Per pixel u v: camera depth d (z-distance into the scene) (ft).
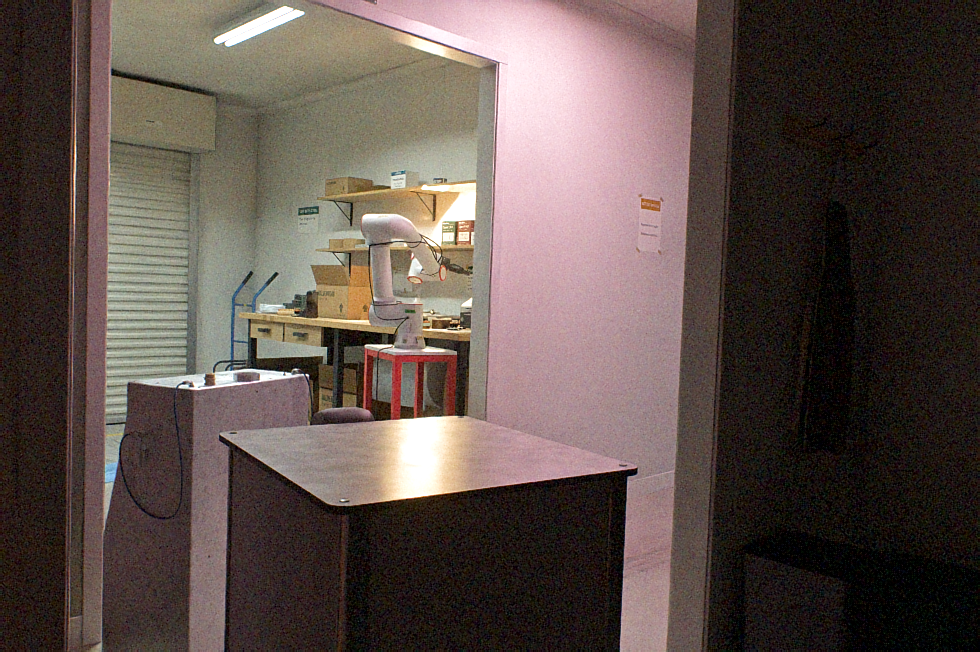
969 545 8.656
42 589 3.137
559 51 12.013
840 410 8.431
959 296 8.714
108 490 13.234
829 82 8.151
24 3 2.978
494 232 11.196
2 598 3.080
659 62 13.884
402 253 16.962
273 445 3.536
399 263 17.039
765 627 6.830
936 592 8.661
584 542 3.270
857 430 9.250
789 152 7.605
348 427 4.058
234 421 6.754
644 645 8.093
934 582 8.678
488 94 11.207
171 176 19.842
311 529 2.915
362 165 18.013
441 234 16.033
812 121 7.922
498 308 11.341
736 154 6.801
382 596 2.751
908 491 9.101
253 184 21.564
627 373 13.747
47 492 3.129
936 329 8.882
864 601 6.562
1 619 3.081
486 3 10.894
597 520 3.304
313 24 14.237
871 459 9.394
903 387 9.134
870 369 9.397
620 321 13.514
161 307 19.811
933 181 8.897
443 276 12.859
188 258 20.270
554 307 12.276
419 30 10.044
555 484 3.098
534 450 3.642
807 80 7.789
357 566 2.667
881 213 9.299
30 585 3.105
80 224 7.413
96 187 7.450
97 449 7.593
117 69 17.804
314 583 2.887
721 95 6.783
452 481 2.993
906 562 8.897
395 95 17.113
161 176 19.668
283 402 7.326
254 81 18.416
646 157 13.773
